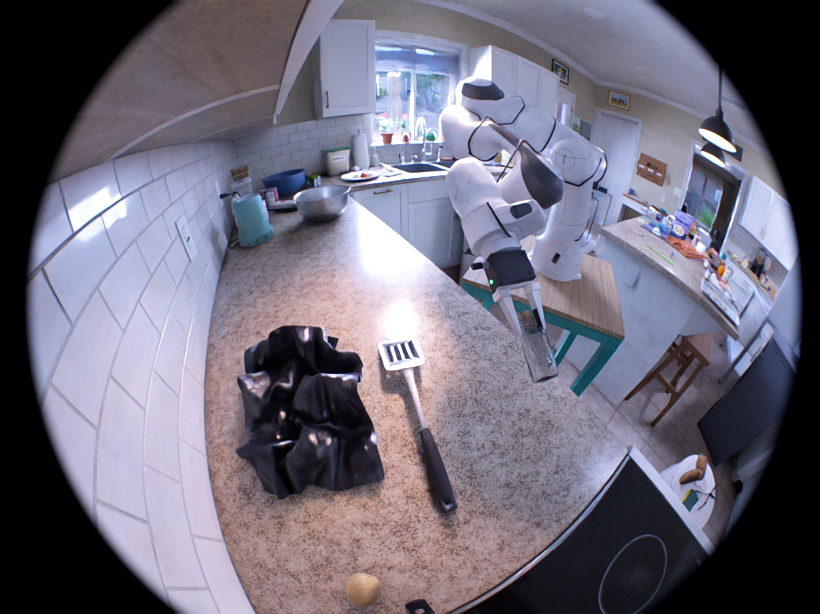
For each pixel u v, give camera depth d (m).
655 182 2.365
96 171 0.101
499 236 0.350
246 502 0.241
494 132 0.430
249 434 0.302
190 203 0.500
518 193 0.387
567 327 0.569
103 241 0.144
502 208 0.343
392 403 0.393
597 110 2.641
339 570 0.189
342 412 0.339
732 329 0.466
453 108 0.523
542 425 0.351
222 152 0.926
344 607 0.143
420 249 1.986
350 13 0.984
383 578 0.186
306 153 1.632
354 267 0.700
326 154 1.572
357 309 0.566
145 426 0.165
